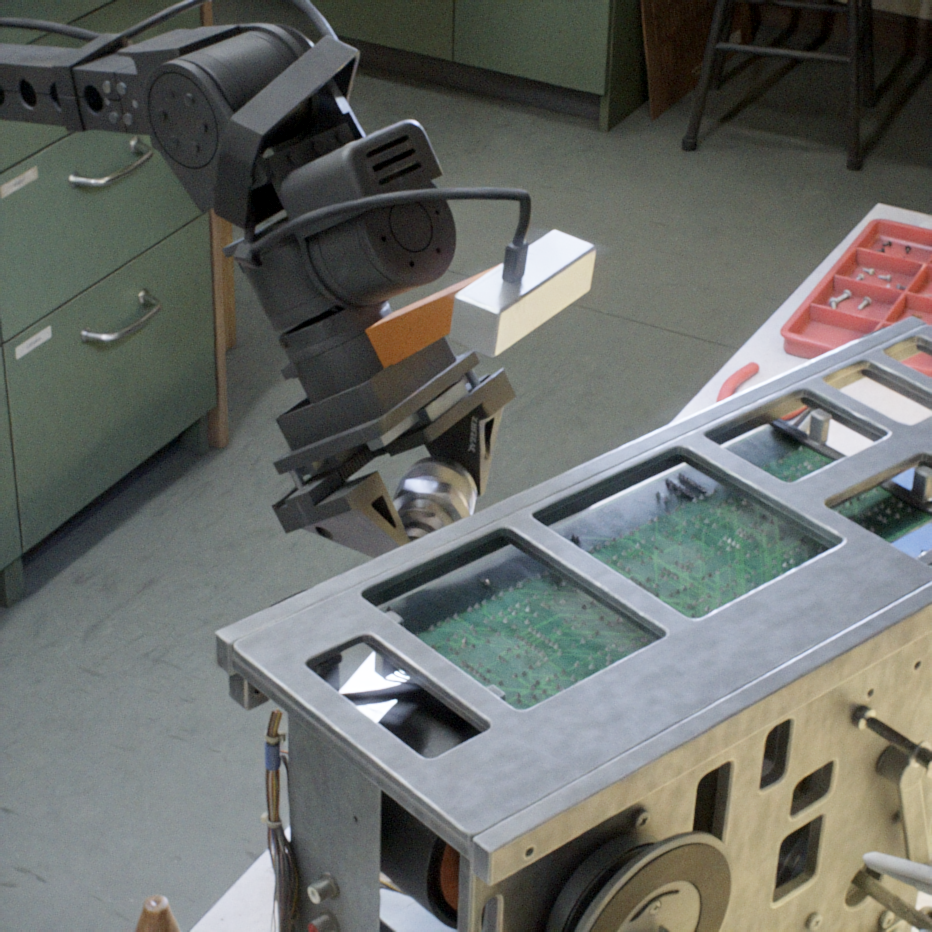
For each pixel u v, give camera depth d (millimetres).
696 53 4578
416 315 1097
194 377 3244
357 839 891
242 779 2737
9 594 3016
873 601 899
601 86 4327
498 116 4448
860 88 4606
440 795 794
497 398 1176
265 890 1407
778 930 979
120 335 2971
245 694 878
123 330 2977
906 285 2109
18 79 1207
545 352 3647
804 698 865
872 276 2123
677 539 971
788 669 860
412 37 4486
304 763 904
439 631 911
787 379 1045
